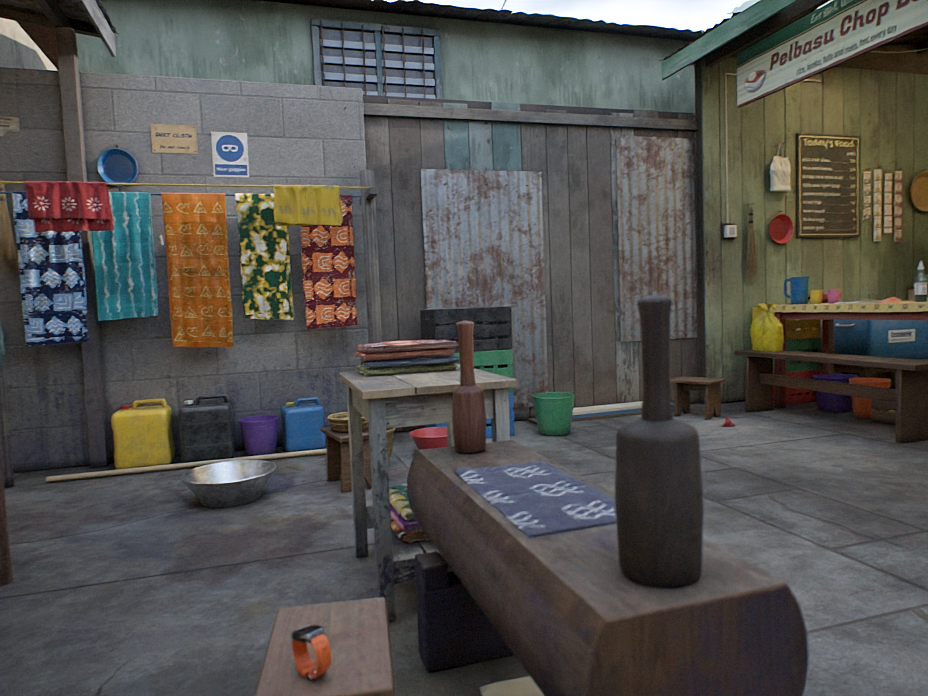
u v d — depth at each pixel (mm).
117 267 3499
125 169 3670
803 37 3871
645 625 739
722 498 2640
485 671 1463
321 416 3859
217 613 1801
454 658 1476
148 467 3472
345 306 3867
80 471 3571
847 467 3026
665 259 4822
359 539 2157
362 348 2027
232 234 3859
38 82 3528
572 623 770
